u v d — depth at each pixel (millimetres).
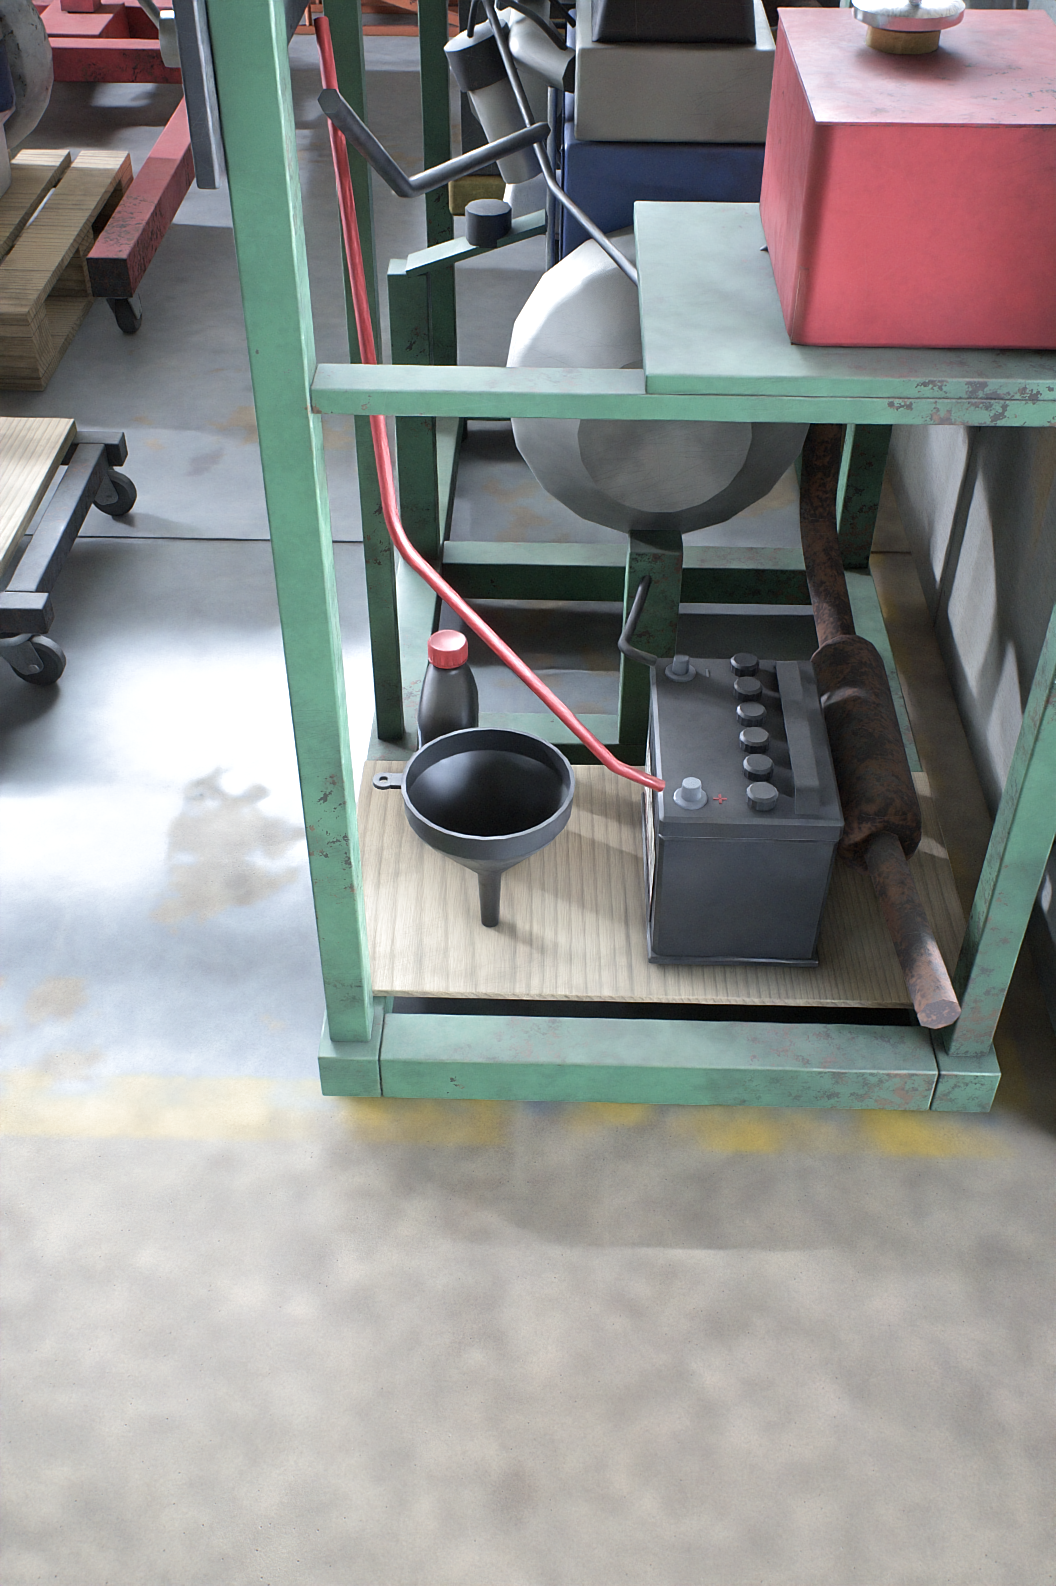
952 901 1661
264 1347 1374
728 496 1670
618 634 2203
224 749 2002
